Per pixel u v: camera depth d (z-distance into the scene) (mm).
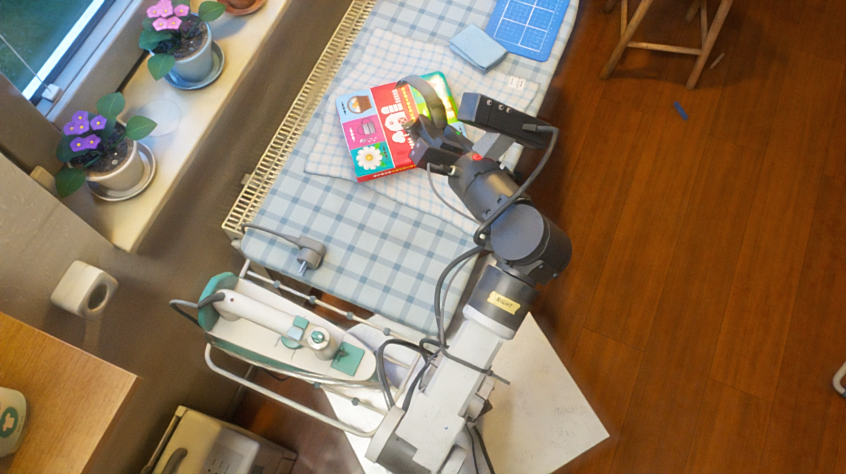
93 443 676
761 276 1949
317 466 1750
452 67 1177
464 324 629
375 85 1163
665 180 2071
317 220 1066
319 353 876
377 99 1115
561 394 1050
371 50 1191
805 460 1752
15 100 844
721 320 1898
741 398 1814
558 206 2037
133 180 963
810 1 2340
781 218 2020
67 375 703
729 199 2045
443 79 1130
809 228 2007
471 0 1237
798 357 1857
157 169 997
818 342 1873
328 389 978
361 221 1065
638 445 1768
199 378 1474
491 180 661
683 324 1894
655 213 2028
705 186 2062
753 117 2158
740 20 2309
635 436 1777
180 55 993
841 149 2111
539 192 2056
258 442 1319
